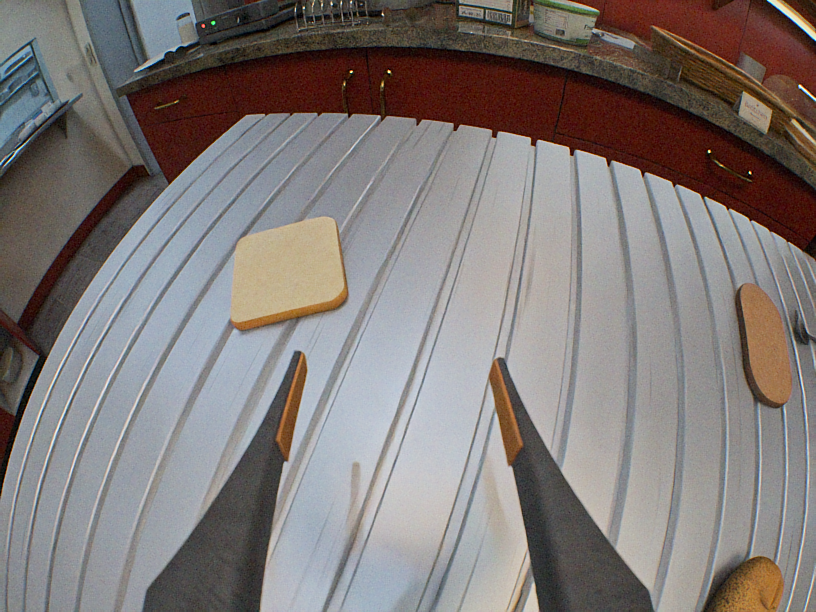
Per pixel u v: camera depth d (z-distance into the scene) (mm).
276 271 279
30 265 1214
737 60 556
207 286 297
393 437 227
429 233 313
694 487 174
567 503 83
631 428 209
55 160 1208
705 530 152
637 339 245
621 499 183
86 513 165
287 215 336
